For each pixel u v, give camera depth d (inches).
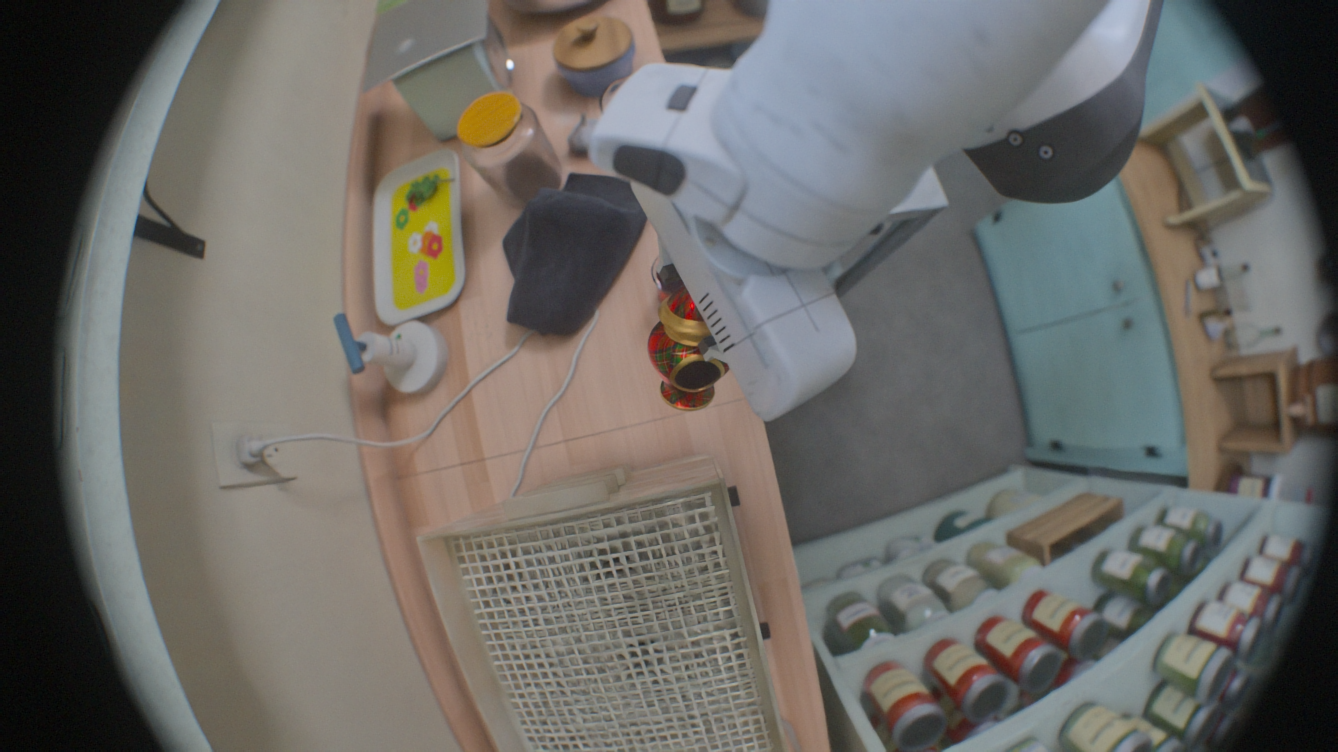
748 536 21.51
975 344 57.07
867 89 3.63
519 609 16.22
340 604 14.91
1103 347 36.70
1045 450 51.09
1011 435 56.23
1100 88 3.95
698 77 6.27
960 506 51.75
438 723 17.83
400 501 21.53
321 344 17.92
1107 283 34.01
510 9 23.77
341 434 18.46
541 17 23.65
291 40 13.39
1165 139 25.45
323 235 18.51
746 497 21.64
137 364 6.97
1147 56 3.77
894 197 5.35
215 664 7.27
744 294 8.06
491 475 21.69
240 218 12.20
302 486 14.84
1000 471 55.90
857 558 51.41
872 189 5.07
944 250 57.95
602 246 20.27
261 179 13.33
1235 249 23.36
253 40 10.52
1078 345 40.78
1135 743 9.23
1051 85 4.28
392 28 15.67
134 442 6.56
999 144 5.66
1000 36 2.52
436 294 22.18
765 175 5.37
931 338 57.11
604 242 20.21
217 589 8.67
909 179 5.09
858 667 25.51
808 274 8.60
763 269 8.66
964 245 58.03
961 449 56.13
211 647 7.42
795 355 7.99
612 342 22.12
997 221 49.82
